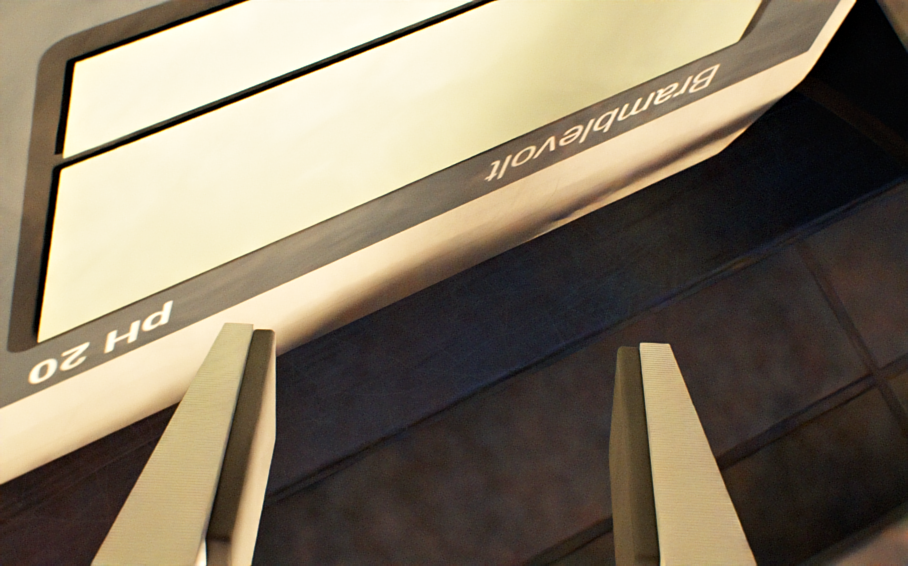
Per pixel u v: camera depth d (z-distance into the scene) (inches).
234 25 7.49
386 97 8.72
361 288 10.67
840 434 20.82
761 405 20.64
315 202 9.20
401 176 9.51
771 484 20.38
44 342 8.87
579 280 19.51
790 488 20.43
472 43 8.77
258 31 7.63
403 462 19.13
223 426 6.72
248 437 6.73
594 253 19.66
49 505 17.09
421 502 19.06
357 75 8.39
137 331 9.33
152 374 9.92
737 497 20.20
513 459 19.52
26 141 7.39
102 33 7.08
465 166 9.92
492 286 19.17
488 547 19.13
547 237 19.55
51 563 16.94
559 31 9.18
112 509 17.26
